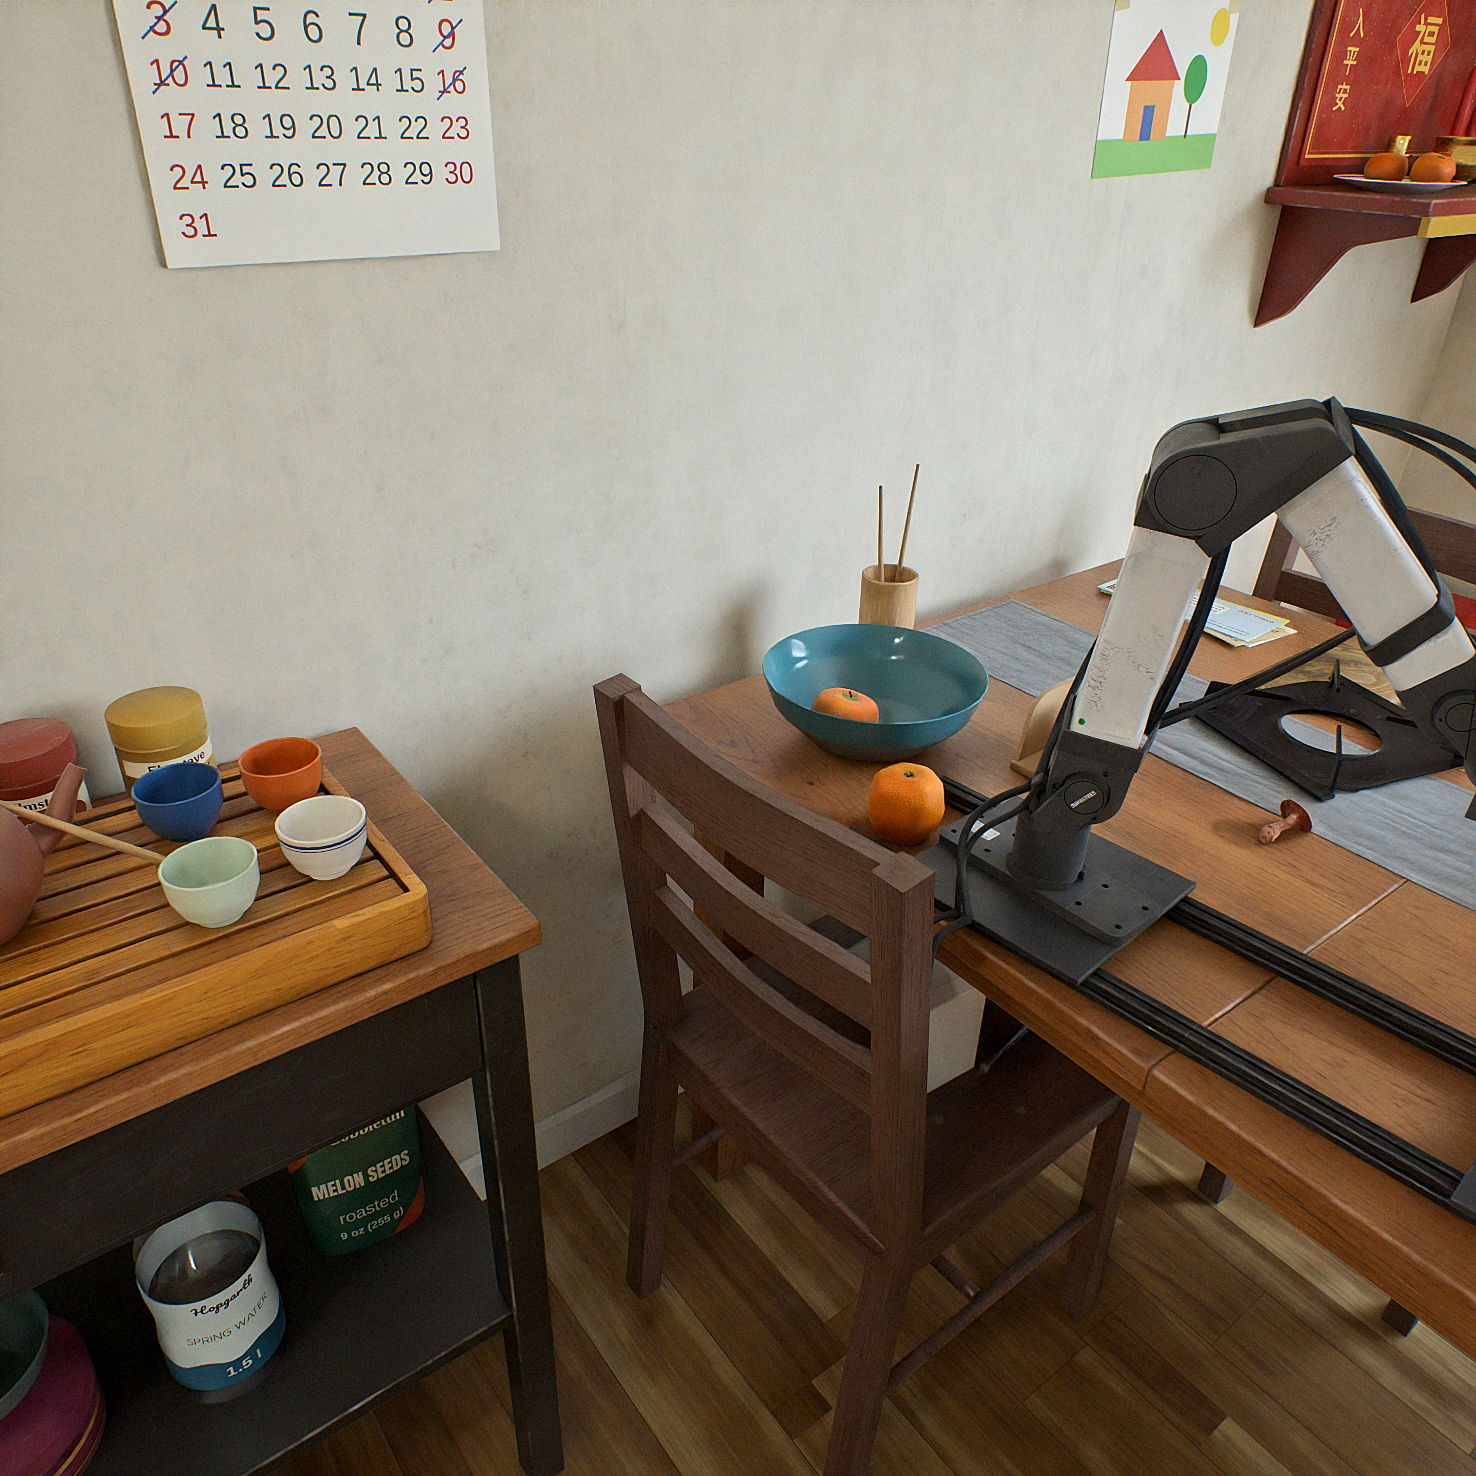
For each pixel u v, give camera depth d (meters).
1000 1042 1.297
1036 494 1.771
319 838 0.908
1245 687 0.972
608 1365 1.424
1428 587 0.801
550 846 1.452
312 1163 1.135
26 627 0.983
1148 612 0.869
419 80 0.994
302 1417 1.045
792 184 1.274
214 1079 0.792
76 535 0.978
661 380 1.273
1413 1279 0.736
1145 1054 0.880
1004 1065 1.267
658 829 1.115
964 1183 1.127
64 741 0.947
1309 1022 0.916
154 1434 1.029
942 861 1.050
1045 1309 1.505
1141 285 1.722
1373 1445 1.363
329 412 1.066
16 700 1.002
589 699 1.394
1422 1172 0.765
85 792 0.982
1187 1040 0.872
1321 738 1.328
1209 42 1.595
